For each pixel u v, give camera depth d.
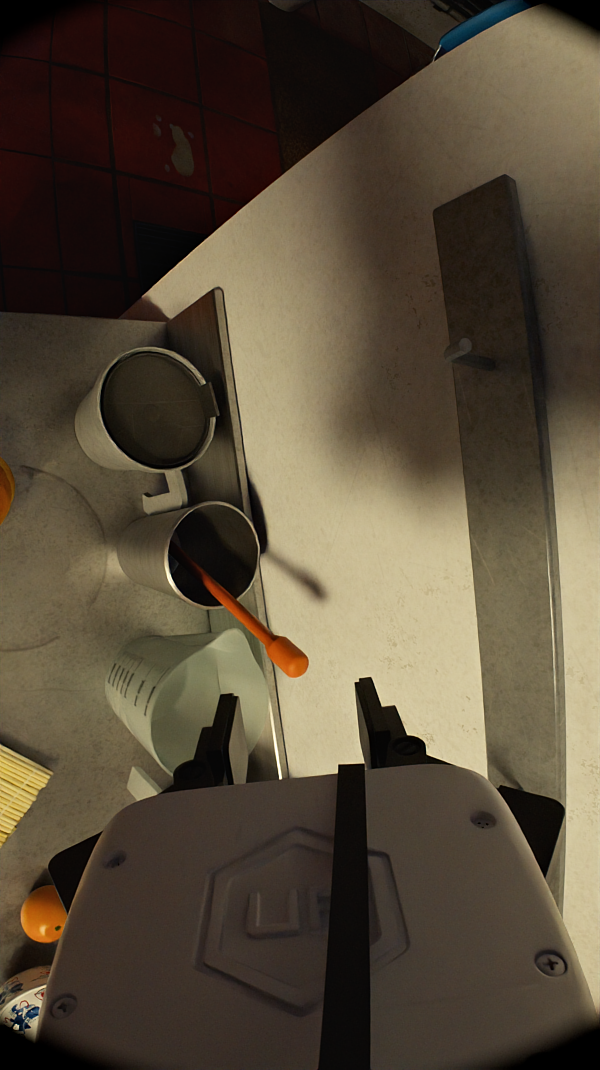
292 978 0.075
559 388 0.261
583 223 0.235
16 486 0.443
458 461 0.315
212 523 0.483
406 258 0.318
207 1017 0.068
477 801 0.111
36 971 0.397
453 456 0.317
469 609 0.326
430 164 0.291
